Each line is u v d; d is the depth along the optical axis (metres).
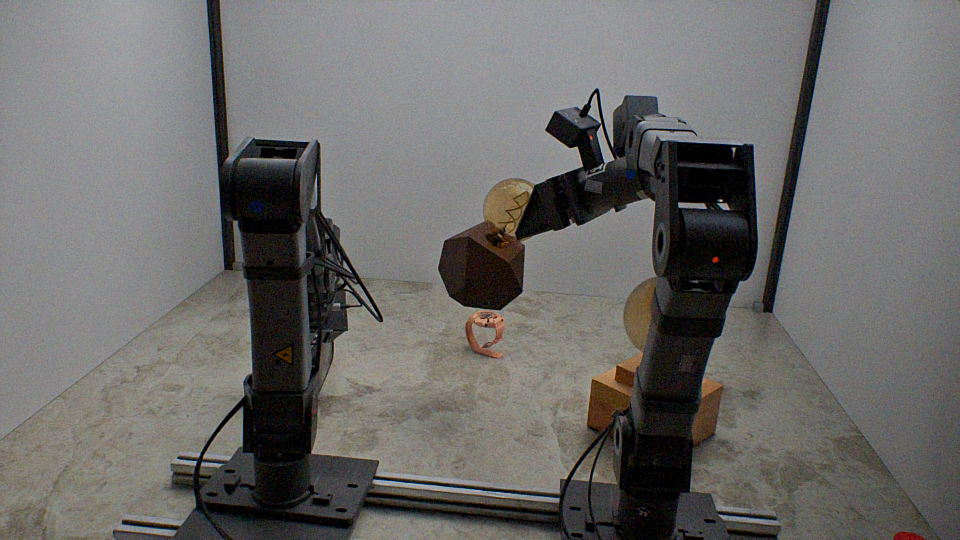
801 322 1.436
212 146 1.611
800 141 1.497
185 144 1.490
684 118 1.525
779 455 1.077
